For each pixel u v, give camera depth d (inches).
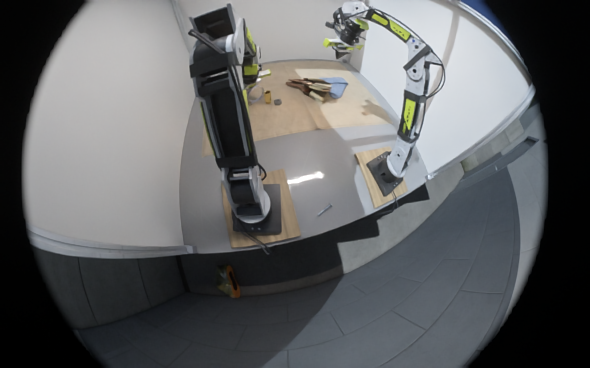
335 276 38.89
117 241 4.40
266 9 15.21
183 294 30.41
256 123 21.78
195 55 4.05
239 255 42.16
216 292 35.60
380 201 16.56
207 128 7.59
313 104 23.47
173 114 17.35
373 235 43.76
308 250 43.09
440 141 13.90
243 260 41.54
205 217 16.52
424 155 19.08
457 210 24.22
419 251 24.30
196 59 4.20
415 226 43.00
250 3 12.76
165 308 16.49
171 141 16.99
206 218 16.47
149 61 8.02
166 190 14.45
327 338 10.90
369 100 25.06
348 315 15.80
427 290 9.15
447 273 8.24
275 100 22.94
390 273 24.14
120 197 6.17
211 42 3.73
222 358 6.07
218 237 15.64
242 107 6.39
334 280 36.74
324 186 18.08
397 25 3.98
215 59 4.36
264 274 39.83
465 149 8.27
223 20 3.75
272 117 22.21
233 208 11.69
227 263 40.81
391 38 13.36
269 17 17.59
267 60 30.57
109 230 3.90
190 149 20.39
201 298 30.50
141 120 9.63
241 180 11.15
